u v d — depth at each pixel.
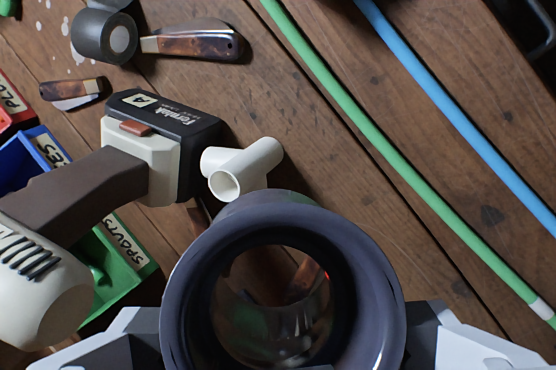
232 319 0.174
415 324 0.112
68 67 0.484
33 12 0.474
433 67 0.318
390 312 0.110
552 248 0.333
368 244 0.112
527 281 0.353
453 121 0.317
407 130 0.347
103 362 0.105
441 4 0.298
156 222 0.527
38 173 0.589
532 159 0.313
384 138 0.350
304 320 0.178
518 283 0.346
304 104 0.376
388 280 0.111
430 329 0.111
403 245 0.391
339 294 0.144
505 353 0.094
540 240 0.335
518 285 0.346
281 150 0.402
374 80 0.341
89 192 0.315
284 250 0.457
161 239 0.536
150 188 0.378
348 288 0.140
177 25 0.389
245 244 0.143
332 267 0.145
